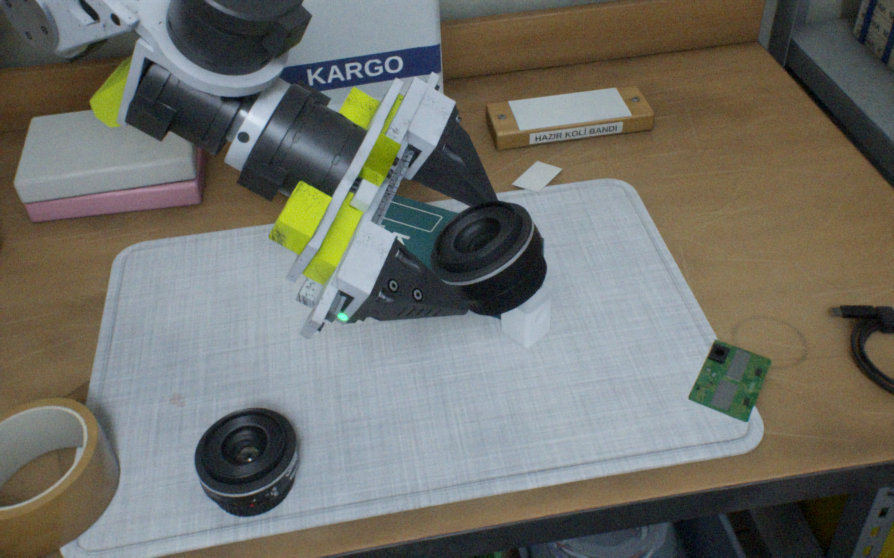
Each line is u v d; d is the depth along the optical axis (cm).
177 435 67.9
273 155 50.1
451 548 62.2
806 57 106.2
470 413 68.3
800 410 68.1
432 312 51.9
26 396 72.0
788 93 101.5
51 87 98.7
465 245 55.4
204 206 89.7
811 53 106.0
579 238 83.3
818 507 134.9
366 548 60.7
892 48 102.0
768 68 105.7
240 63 46.1
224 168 94.5
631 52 108.5
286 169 50.7
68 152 88.3
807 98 100.5
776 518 140.9
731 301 77.0
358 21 79.9
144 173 86.9
